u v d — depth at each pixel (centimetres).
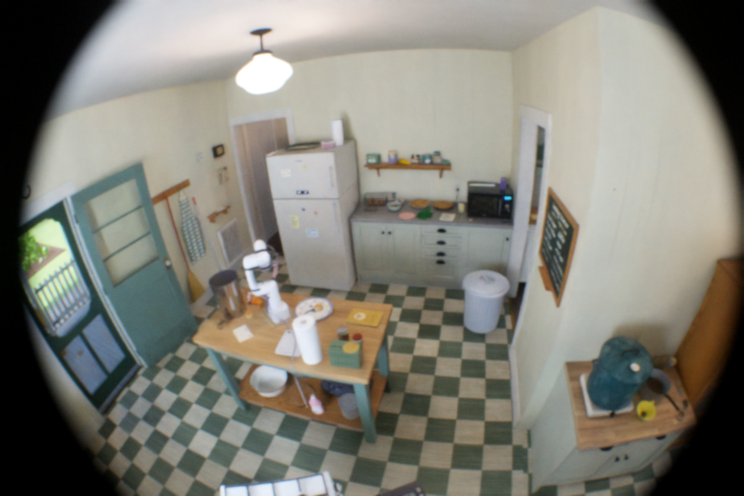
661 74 85.1
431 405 243.0
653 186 110.0
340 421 210.6
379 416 236.6
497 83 310.3
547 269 189.3
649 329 143.9
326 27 166.4
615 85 96.2
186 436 204.5
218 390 256.0
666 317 137.3
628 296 138.5
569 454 125.7
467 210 343.0
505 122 329.4
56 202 162.4
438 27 183.2
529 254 350.9
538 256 219.3
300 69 347.5
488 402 238.5
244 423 226.1
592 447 114.0
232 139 409.6
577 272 140.2
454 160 364.8
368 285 404.2
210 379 267.2
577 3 86.3
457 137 351.1
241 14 104.0
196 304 361.0
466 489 171.1
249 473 183.5
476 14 138.4
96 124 192.7
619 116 101.9
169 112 286.7
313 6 115.1
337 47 262.0
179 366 278.4
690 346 128.6
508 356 281.8
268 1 95.4
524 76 245.4
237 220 445.5
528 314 234.9
